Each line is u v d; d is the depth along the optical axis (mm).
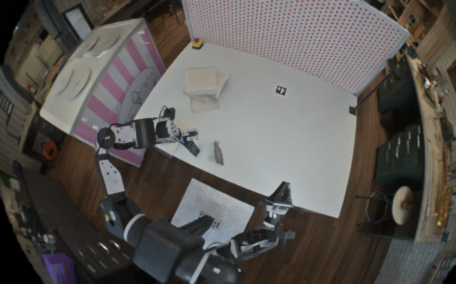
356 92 1053
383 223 1327
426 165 749
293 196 825
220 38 1144
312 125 975
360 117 1827
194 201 1027
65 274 297
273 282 1163
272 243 463
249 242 487
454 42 587
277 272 1207
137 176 1518
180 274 279
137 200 1425
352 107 1022
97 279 479
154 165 1571
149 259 266
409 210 873
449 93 879
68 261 391
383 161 1411
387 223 1320
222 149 913
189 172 1562
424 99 960
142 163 1572
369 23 586
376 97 1967
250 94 1043
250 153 908
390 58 595
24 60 1200
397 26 483
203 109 968
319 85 1091
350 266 1170
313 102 1036
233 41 1132
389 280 827
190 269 284
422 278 392
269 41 1020
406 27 1453
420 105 963
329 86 1093
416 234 569
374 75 826
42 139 1287
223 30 1063
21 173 556
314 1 643
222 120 975
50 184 1055
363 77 910
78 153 1560
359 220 1371
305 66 1086
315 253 1269
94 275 482
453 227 382
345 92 1081
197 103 962
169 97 1030
